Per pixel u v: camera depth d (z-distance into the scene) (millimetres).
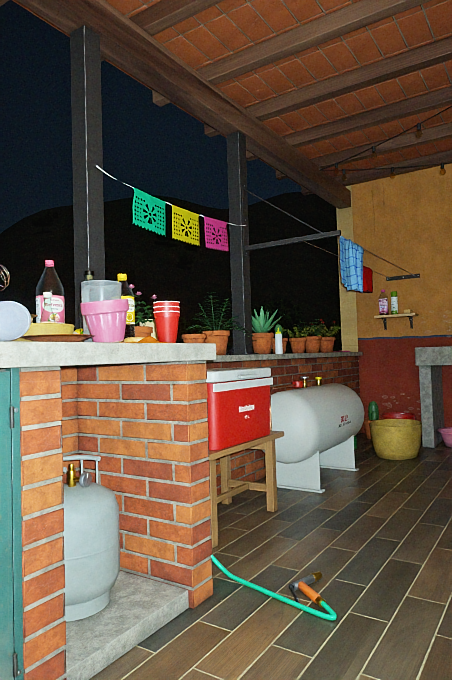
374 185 5217
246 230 3477
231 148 3484
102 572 1534
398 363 5052
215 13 2675
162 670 1354
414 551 2106
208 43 2929
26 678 1150
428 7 2685
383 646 1434
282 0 2598
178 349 1628
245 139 3534
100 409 1940
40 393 1218
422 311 4934
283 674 1322
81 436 2000
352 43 2971
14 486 1151
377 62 3159
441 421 4651
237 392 2427
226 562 2052
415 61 3031
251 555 2116
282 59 3110
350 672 1322
